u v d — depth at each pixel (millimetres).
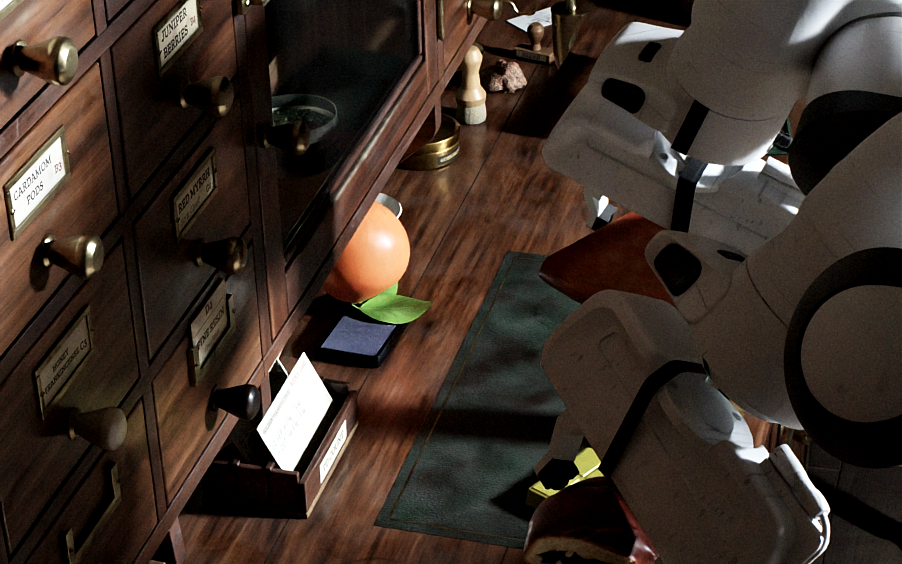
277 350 1415
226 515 1596
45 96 1007
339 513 1582
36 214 1011
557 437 1123
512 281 1859
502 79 2205
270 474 1569
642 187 1375
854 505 2931
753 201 1325
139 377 1179
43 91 1005
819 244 958
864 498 2942
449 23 1757
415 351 1774
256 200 1332
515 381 1714
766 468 1014
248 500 1593
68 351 1073
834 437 868
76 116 1045
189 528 1587
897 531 2868
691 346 1078
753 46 1207
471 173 2055
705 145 1283
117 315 1132
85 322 1090
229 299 1293
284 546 1553
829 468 3015
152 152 1150
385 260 1760
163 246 1184
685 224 1369
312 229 1464
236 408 1287
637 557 1085
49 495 1076
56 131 1022
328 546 1547
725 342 996
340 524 1569
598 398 1092
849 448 865
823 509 986
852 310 852
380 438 1664
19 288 1008
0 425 1007
